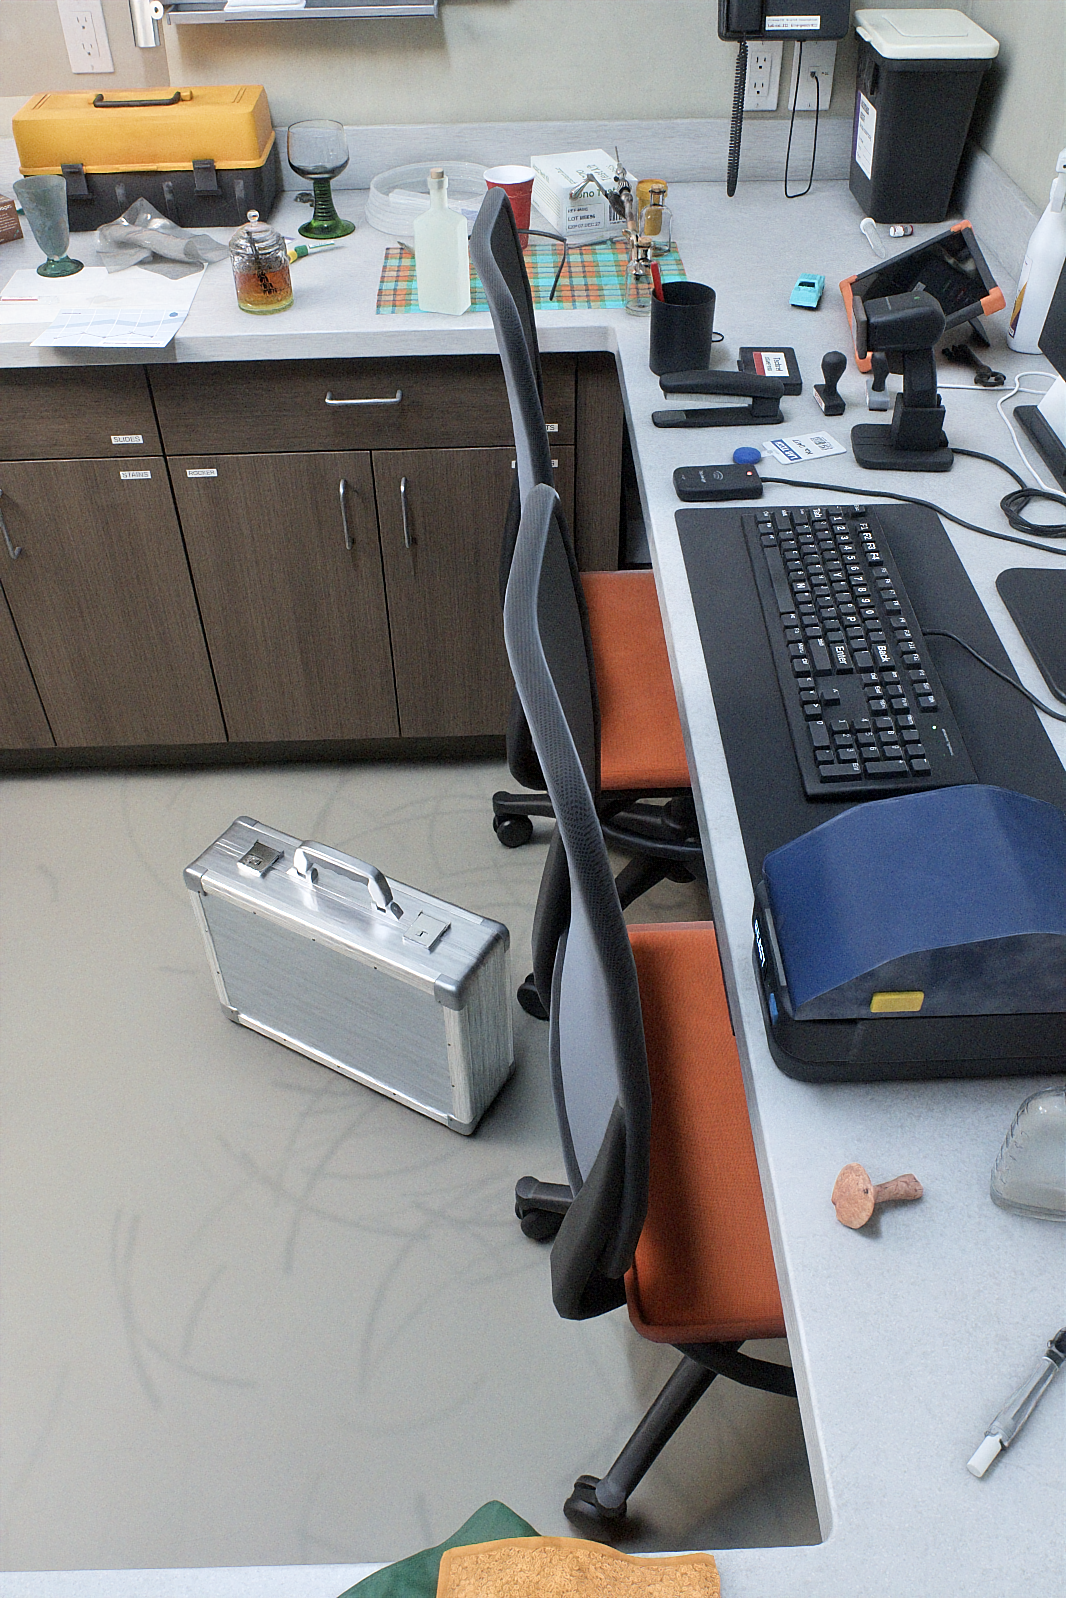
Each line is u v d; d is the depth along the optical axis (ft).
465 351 5.954
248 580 6.854
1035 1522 2.190
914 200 6.738
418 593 6.944
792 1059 2.813
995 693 3.855
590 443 6.397
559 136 7.167
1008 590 4.197
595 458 6.454
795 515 4.473
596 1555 2.106
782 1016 2.760
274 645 7.146
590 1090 3.579
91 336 5.848
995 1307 2.474
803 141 7.220
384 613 7.025
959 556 4.427
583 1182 3.771
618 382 6.184
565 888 4.388
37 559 6.723
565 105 7.121
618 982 2.698
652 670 5.875
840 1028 2.708
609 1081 3.280
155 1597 2.121
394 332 5.882
